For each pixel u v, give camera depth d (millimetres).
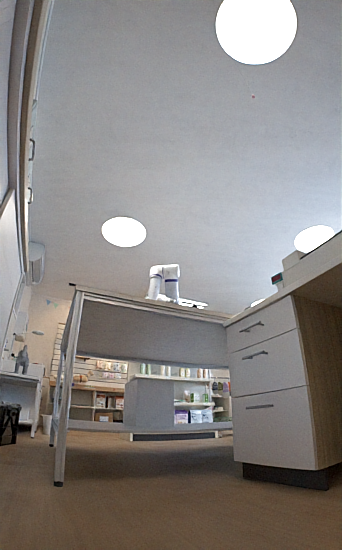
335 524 430
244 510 619
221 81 1698
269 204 2847
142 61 1572
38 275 3695
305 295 1022
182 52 1516
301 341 920
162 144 2214
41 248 3410
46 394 4239
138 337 1824
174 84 1731
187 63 1587
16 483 749
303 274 1002
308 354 905
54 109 1860
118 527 512
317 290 983
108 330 1695
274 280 1243
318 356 926
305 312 1001
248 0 1125
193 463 1435
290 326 971
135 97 1821
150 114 1955
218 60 1558
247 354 1164
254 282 4481
